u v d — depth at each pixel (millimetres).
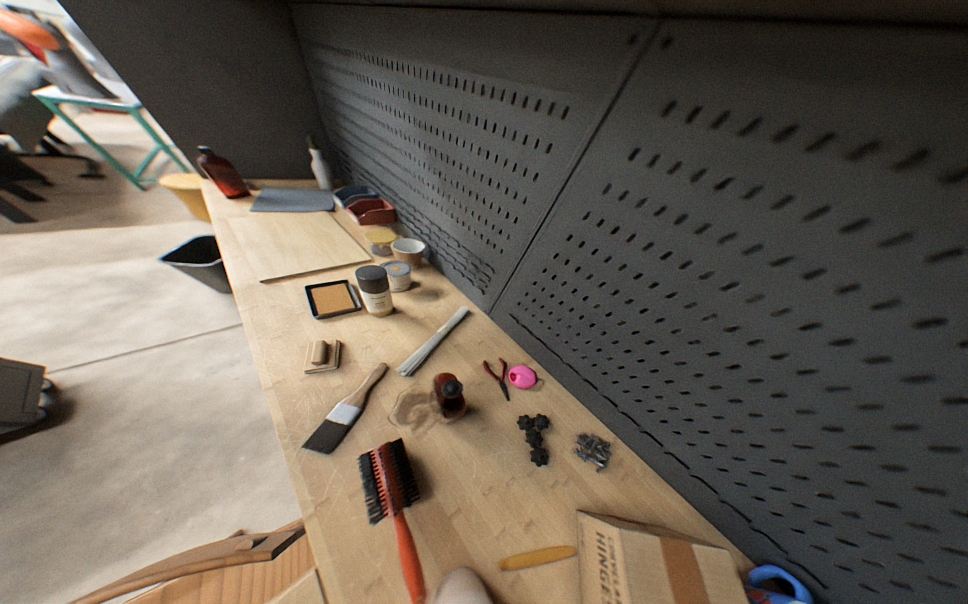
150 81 730
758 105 192
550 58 286
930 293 174
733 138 210
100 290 1370
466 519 372
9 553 705
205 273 1322
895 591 273
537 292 497
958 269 163
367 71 591
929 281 173
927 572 245
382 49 510
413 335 610
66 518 771
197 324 1339
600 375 471
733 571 313
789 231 210
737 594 297
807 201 196
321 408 444
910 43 143
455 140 471
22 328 1147
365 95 652
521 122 350
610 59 246
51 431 910
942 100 143
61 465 852
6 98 1479
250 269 663
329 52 693
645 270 316
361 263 780
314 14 657
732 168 218
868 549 274
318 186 1140
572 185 337
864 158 170
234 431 1022
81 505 796
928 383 193
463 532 360
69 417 949
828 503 283
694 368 327
